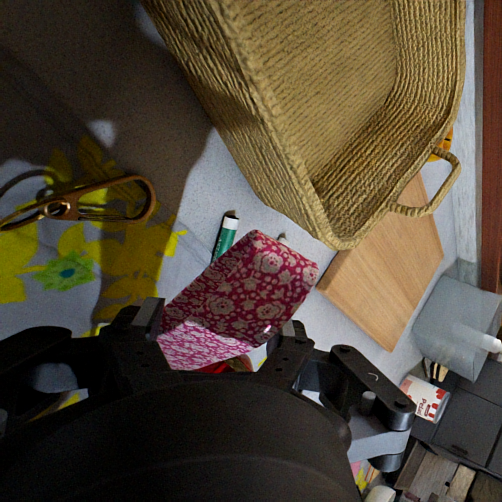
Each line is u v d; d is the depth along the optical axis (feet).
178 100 0.908
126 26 0.772
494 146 2.189
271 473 0.264
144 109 0.852
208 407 0.301
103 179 0.825
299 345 0.617
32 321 0.802
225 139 1.013
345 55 1.305
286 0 1.036
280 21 1.042
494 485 3.788
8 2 0.625
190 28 0.726
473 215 2.923
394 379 3.114
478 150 2.367
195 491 0.232
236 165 1.110
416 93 1.620
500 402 4.145
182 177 0.981
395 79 1.610
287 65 1.112
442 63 1.539
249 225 1.230
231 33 0.669
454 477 4.067
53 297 0.817
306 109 1.235
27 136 0.698
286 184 1.002
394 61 1.564
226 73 0.778
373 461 0.533
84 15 0.711
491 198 2.563
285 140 0.848
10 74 0.652
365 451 0.501
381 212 1.356
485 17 1.635
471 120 2.203
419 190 2.125
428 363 3.776
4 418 0.378
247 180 1.134
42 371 0.466
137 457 0.250
